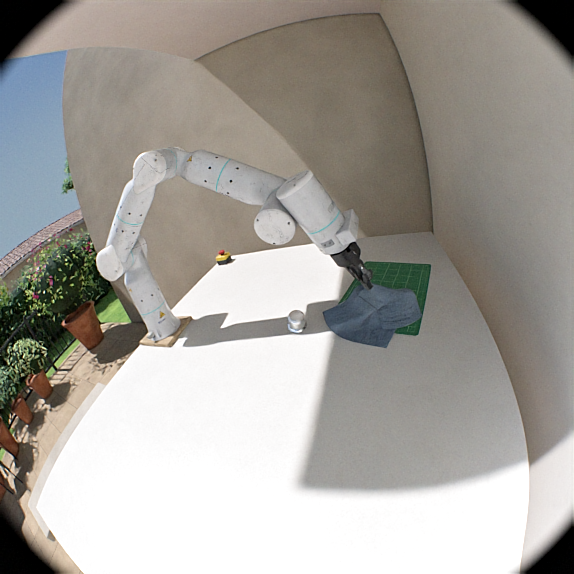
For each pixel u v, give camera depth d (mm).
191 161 613
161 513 354
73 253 2520
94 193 2294
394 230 1832
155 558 228
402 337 692
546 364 394
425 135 1337
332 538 287
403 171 1586
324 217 557
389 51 1103
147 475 450
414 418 467
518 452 274
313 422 535
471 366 522
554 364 352
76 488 359
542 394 385
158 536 292
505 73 261
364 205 1796
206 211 2124
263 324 924
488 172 658
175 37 898
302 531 312
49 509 212
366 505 333
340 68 1283
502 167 544
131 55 1322
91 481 402
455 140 875
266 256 1512
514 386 573
